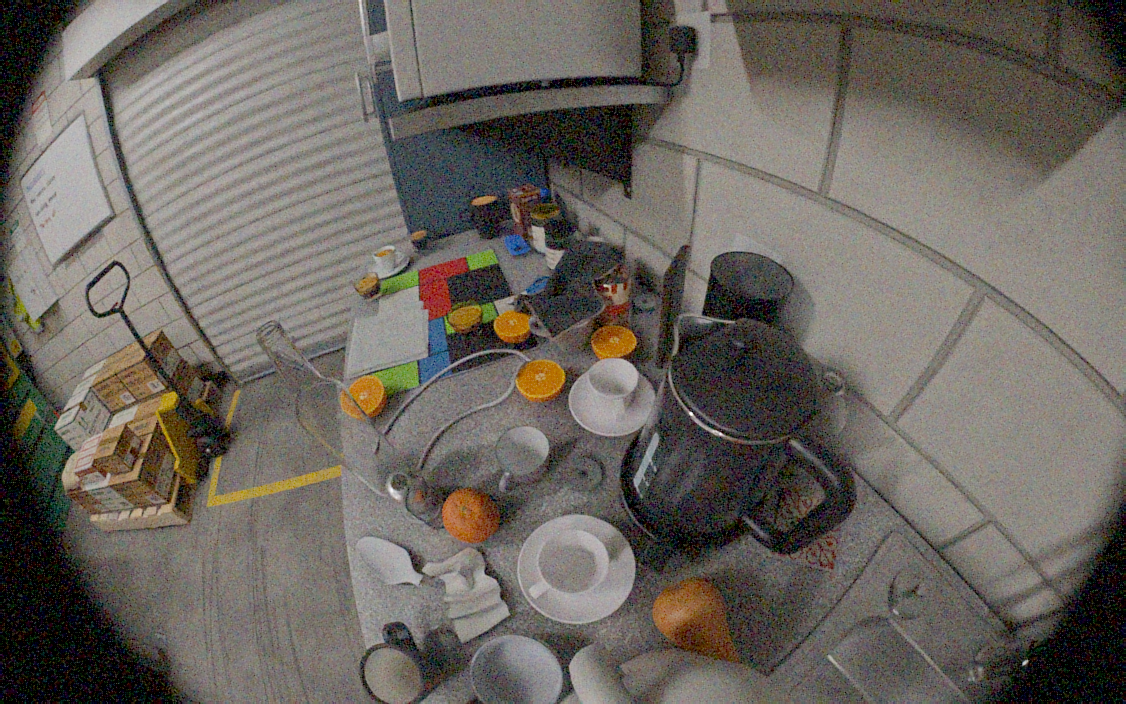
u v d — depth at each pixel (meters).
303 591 0.655
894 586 0.168
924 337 0.224
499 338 0.575
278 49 0.935
